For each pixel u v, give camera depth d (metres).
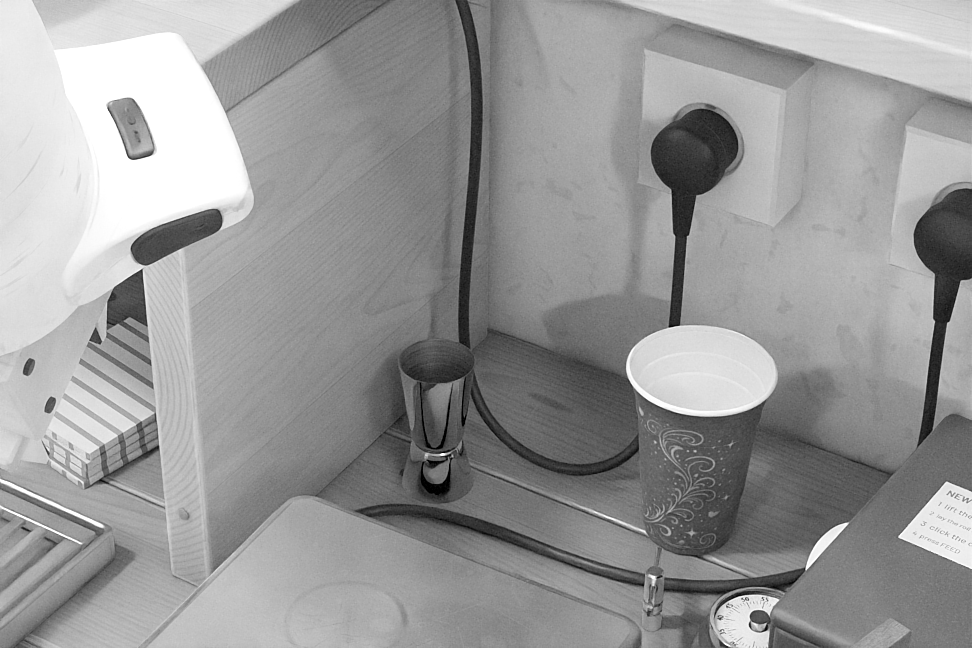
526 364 1.364
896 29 0.871
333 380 1.233
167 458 1.152
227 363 1.132
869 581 1.003
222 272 1.101
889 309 1.231
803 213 1.230
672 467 1.181
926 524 1.035
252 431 1.174
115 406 1.289
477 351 1.375
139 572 1.204
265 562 1.080
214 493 1.160
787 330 1.277
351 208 1.192
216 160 0.695
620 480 1.273
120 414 1.283
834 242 1.229
